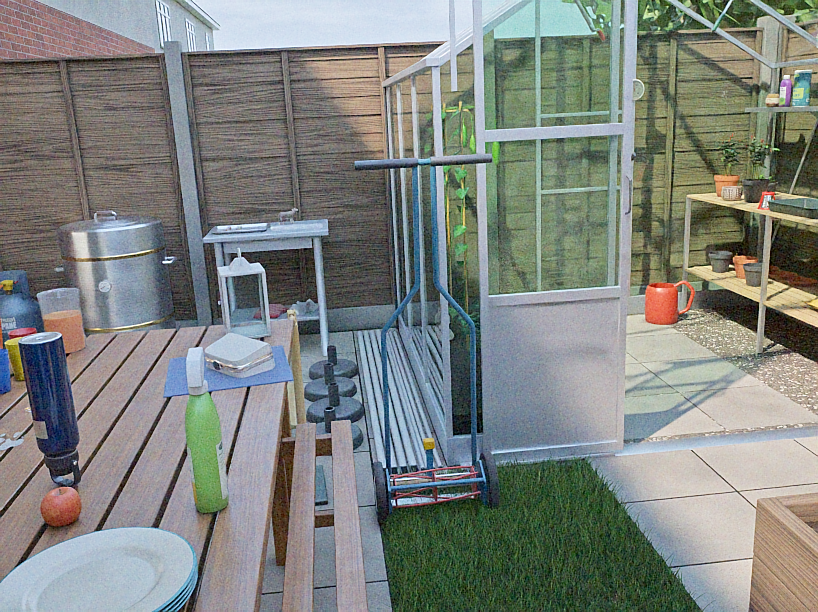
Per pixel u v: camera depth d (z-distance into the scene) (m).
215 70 4.519
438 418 3.195
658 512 2.599
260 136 4.638
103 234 4.018
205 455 1.254
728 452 3.008
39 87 4.434
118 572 1.084
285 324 2.434
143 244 4.145
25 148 4.509
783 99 4.436
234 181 4.692
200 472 1.260
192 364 1.227
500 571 2.316
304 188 4.746
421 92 4.677
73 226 4.189
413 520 2.580
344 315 4.962
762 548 1.790
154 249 4.213
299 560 1.642
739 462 2.922
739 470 2.860
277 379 1.922
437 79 2.640
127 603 1.012
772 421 3.271
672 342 4.396
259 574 1.108
